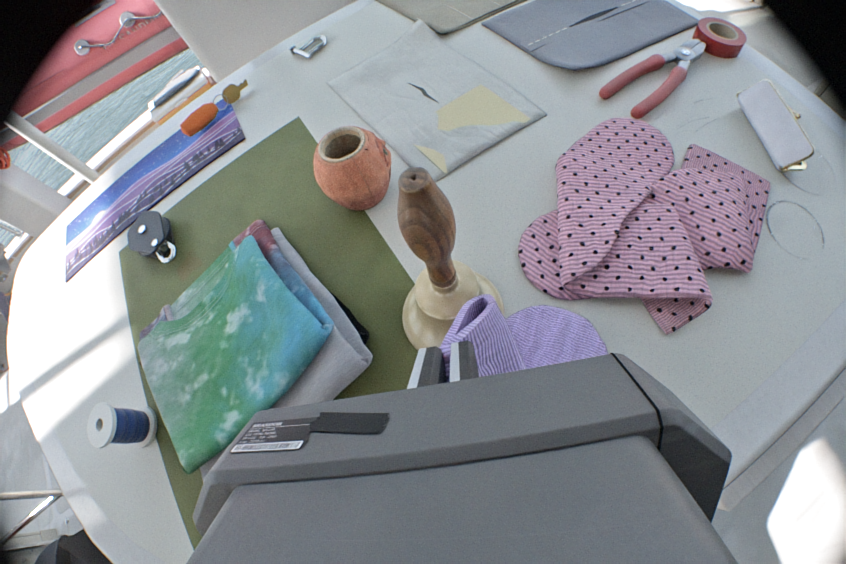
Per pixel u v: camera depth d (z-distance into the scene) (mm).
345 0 735
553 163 300
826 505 695
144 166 417
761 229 246
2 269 1225
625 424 53
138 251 343
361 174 271
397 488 54
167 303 337
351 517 50
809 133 262
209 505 66
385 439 63
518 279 275
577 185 272
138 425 281
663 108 297
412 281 291
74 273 388
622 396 58
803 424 231
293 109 386
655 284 240
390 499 52
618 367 67
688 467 55
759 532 723
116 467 297
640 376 63
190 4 568
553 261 269
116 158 1519
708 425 220
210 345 285
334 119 366
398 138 337
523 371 74
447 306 218
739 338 231
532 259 272
